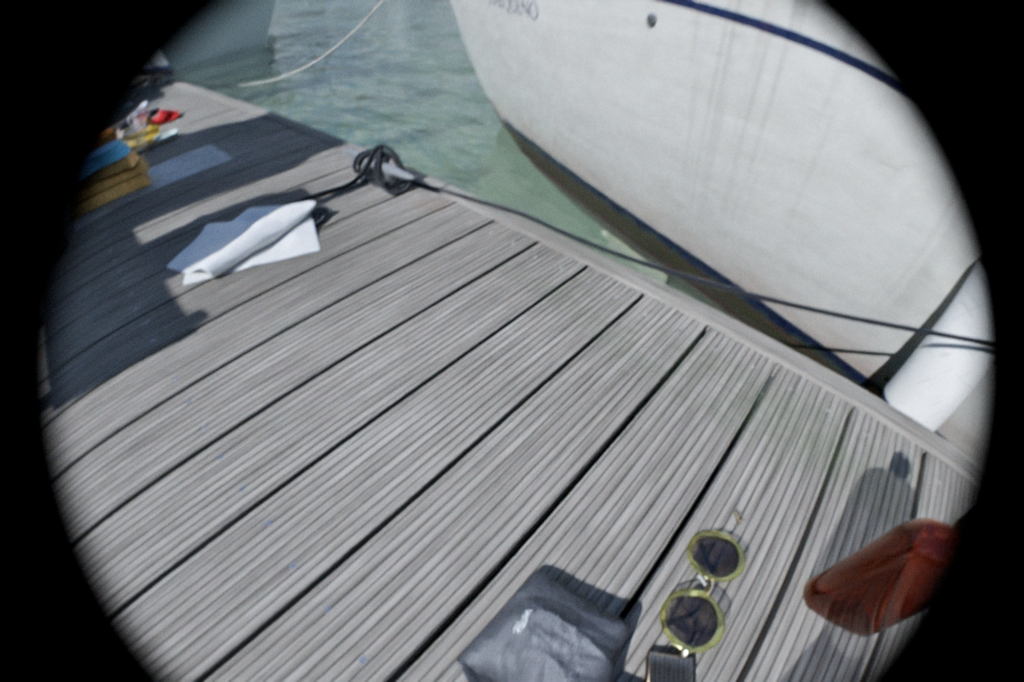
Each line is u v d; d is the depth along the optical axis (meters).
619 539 0.446
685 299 0.735
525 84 1.832
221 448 0.502
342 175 1.052
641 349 0.646
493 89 2.352
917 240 0.760
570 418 0.553
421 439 0.524
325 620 0.380
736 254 1.287
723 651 0.370
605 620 0.365
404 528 0.447
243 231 0.836
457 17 2.327
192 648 0.348
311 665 0.352
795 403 0.582
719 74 0.940
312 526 0.443
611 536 0.449
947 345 0.672
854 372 1.171
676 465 0.510
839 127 0.777
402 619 0.386
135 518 0.430
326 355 0.616
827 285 1.039
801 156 0.885
